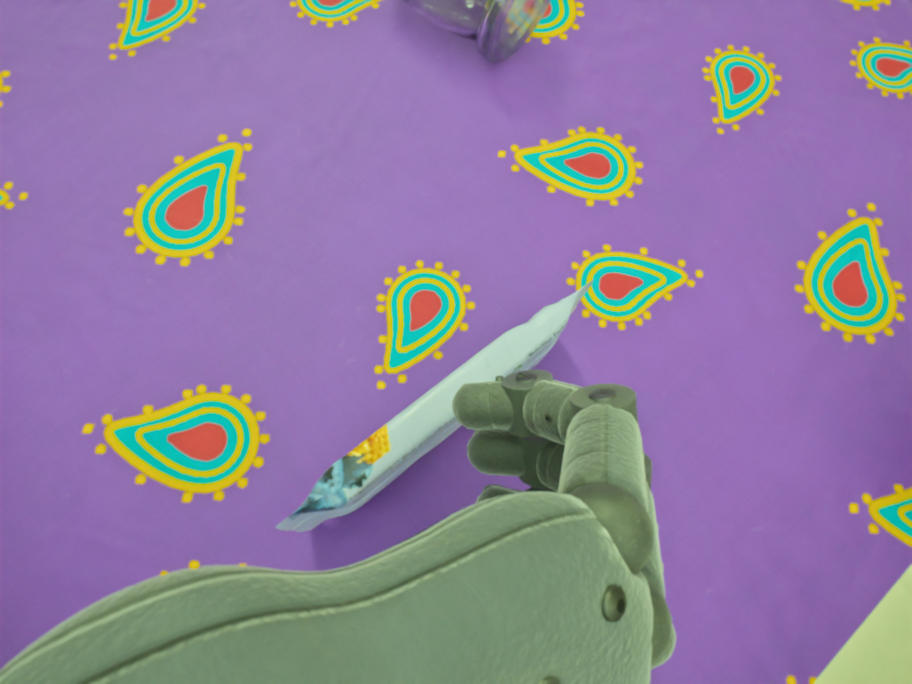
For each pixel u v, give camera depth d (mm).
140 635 71
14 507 257
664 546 269
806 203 339
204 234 307
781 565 269
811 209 338
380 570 88
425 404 229
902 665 258
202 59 346
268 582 80
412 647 79
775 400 297
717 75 368
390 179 326
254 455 271
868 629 262
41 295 290
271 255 306
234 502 263
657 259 320
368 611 81
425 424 226
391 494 269
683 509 275
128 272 297
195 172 320
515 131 343
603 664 95
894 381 304
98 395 275
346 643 77
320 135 333
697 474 281
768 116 359
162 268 299
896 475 287
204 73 343
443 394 231
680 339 305
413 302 302
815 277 323
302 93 343
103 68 339
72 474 263
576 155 340
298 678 72
